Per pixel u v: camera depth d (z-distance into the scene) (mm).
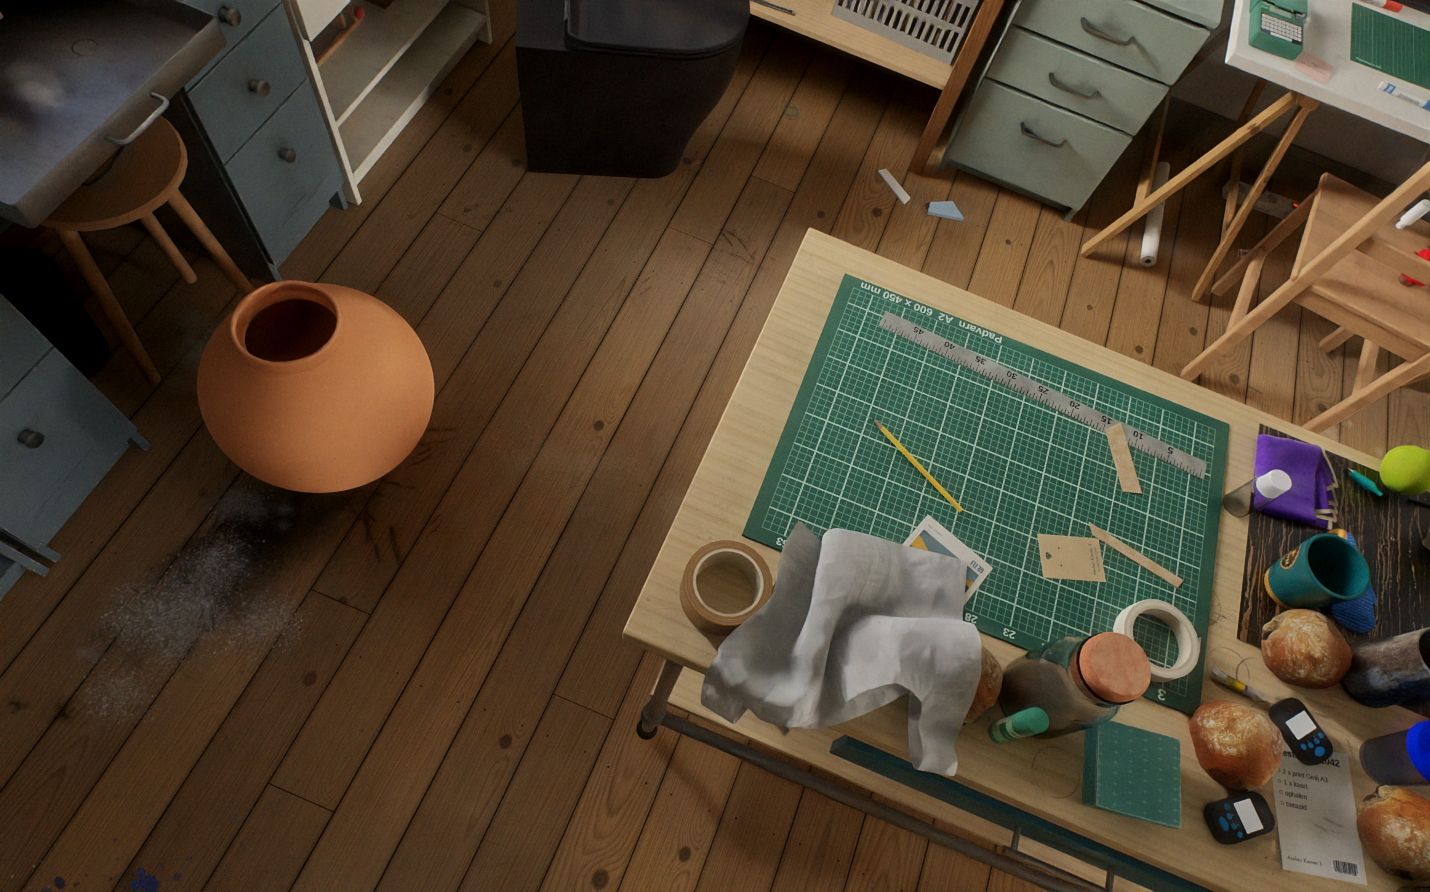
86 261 1618
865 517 1096
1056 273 2515
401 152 2345
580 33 1929
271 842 1609
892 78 2768
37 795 1585
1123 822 983
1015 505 1136
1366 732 1076
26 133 1244
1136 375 1265
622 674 1838
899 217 2516
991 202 2598
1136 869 1063
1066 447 1188
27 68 1293
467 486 1965
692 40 1978
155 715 1671
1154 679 1051
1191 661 1052
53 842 1558
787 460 1114
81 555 1776
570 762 1747
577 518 1972
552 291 2226
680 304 2269
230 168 1754
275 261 2014
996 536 1113
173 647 1727
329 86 2082
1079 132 2326
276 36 1727
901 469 1134
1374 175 2727
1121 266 2566
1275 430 1258
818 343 1200
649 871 1684
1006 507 1133
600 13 1971
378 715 1731
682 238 2363
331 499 1905
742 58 2703
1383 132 2609
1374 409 2475
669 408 2131
